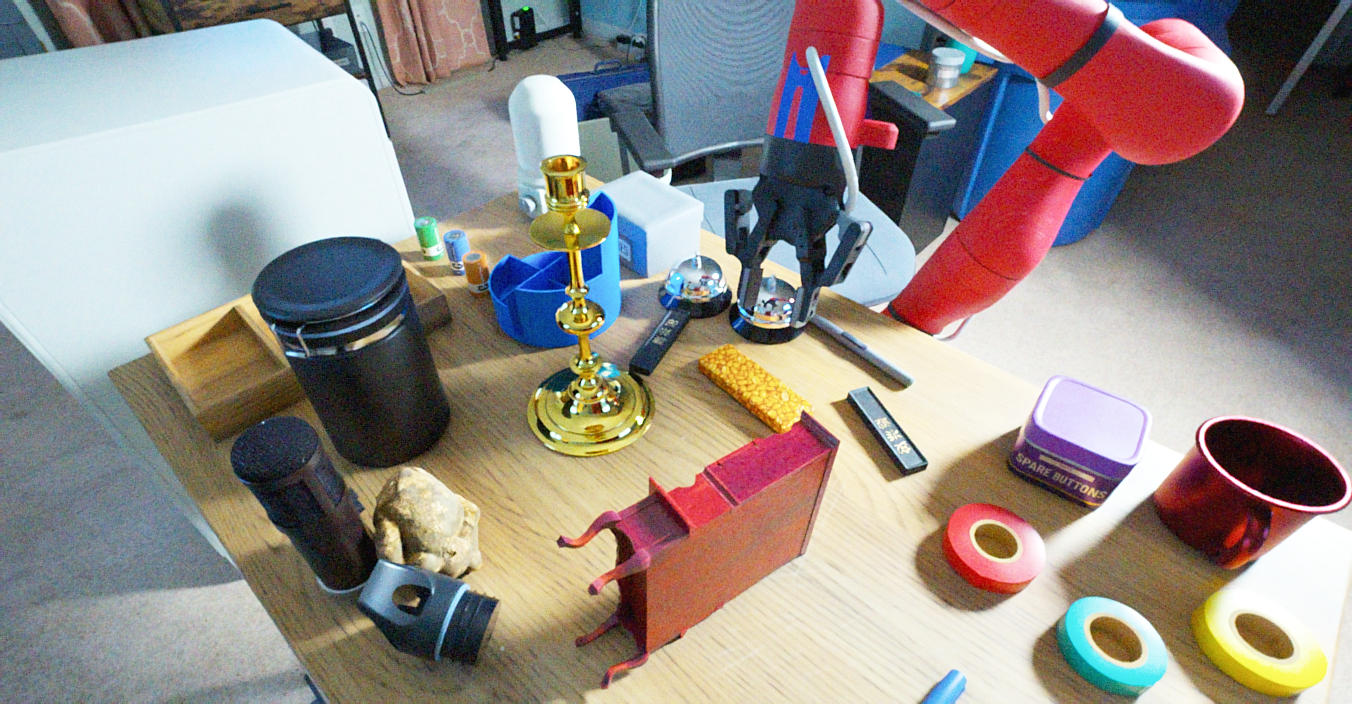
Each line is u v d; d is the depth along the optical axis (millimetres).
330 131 944
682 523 370
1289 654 438
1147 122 530
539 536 520
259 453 378
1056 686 434
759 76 1394
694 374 656
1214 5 1680
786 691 433
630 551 406
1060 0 483
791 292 684
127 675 1167
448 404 613
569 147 814
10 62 953
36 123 799
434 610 417
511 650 453
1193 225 2265
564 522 530
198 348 676
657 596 394
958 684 424
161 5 2103
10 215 773
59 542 1366
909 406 622
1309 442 485
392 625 409
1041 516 531
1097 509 533
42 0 2279
